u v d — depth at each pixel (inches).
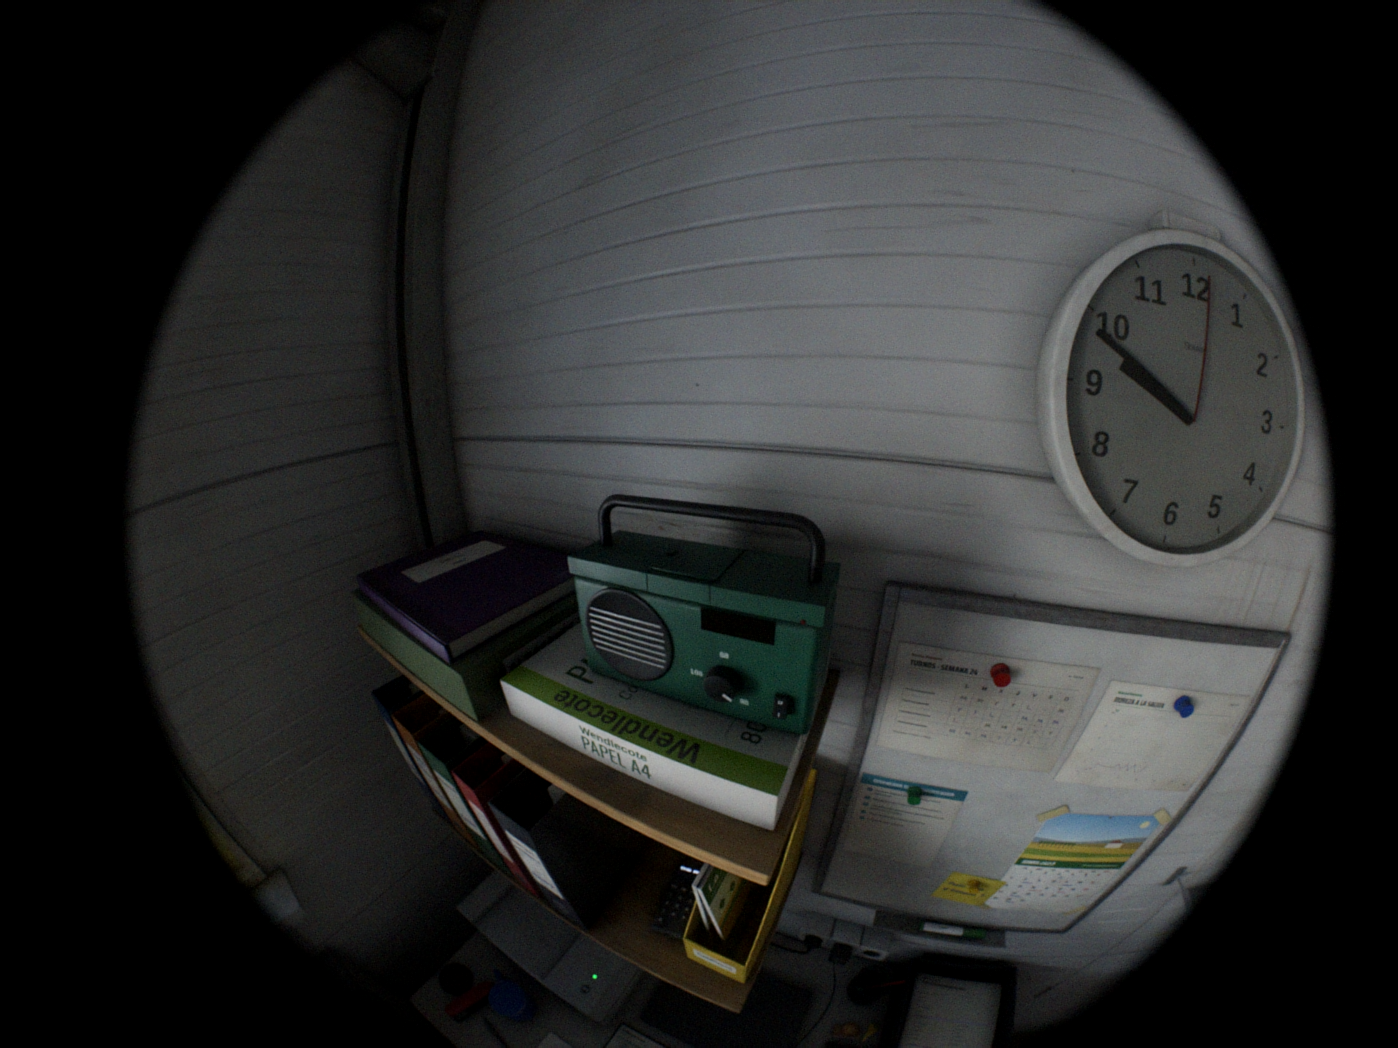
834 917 25.32
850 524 16.38
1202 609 10.53
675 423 18.41
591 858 18.10
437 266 22.09
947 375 13.22
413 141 19.62
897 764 18.20
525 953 21.68
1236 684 9.66
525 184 17.94
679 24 11.90
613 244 17.04
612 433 20.06
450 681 14.26
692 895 20.26
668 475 19.36
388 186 19.68
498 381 22.69
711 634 12.22
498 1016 18.18
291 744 18.33
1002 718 15.23
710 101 13.04
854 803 20.11
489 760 18.51
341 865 19.70
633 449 19.79
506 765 17.33
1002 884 17.41
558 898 16.90
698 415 17.82
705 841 10.37
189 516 12.46
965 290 12.05
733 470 17.88
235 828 12.04
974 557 14.57
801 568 12.86
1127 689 12.38
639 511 20.72
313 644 20.89
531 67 15.32
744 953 16.92
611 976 20.73
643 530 20.97
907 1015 18.07
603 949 22.90
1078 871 14.99
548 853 14.99
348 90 12.80
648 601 12.81
